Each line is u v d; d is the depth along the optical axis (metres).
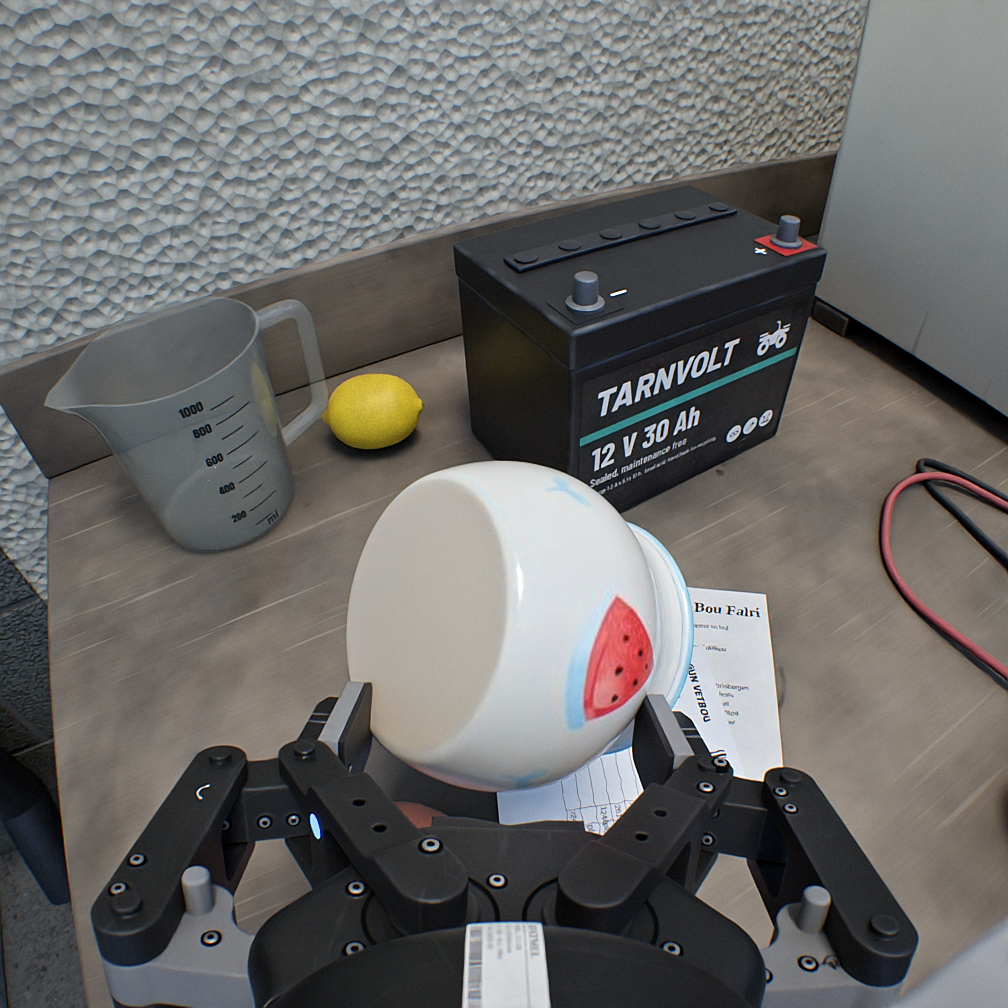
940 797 0.286
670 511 0.433
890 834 0.276
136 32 0.385
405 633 0.183
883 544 0.397
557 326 0.323
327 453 0.487
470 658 0.161
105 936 0.085
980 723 0.311
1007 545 0.397
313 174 0.510
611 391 0.353
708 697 0.333
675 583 0.208
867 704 0.326
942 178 0.434
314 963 0.086
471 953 0.063
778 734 0.317
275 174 0.495
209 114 0.443
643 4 0.545
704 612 0.372
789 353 0.425
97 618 0.382
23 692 0.664
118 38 0.381
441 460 0.477
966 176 0.417
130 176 0.441
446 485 0.184
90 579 0.405
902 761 0.301
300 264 0.552
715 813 0.135
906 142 0.448
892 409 0.504
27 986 0.688
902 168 0.461
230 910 0.102
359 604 0.205
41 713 0.695
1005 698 0.319
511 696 0.153
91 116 0.402
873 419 0.495
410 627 0.182
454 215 0.595
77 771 0.309
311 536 0.428
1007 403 0.453
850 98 0.476
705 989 0.064
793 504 0.433
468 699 0.158
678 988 0.062
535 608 0.155
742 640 0.357
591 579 0.163
